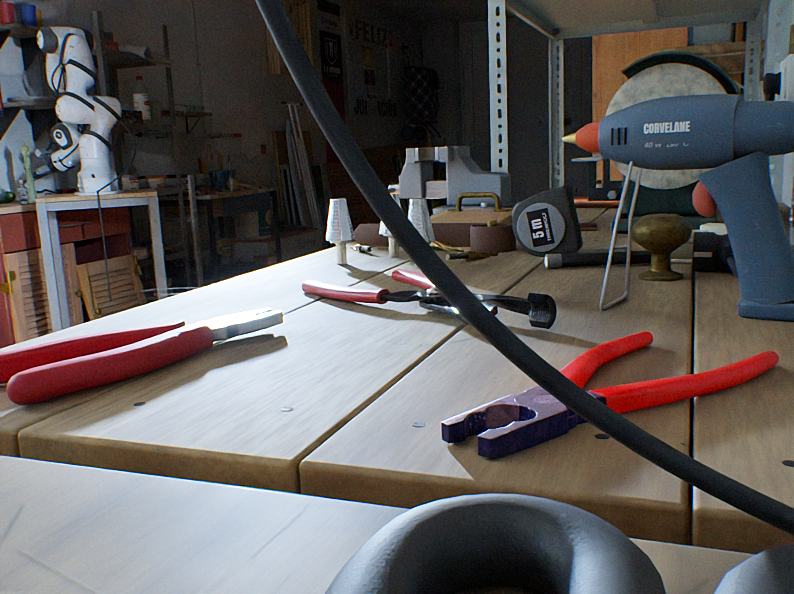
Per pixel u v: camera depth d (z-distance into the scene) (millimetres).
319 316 593
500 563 208
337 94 7108
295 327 559
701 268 701
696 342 470
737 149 508
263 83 5918
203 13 5178
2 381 441
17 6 3765
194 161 5130
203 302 674
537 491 280
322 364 458
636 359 438
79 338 474
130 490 294
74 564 241
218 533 257
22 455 368
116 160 3837
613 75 3095
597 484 281
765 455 299
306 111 6582
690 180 939
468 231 963
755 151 505
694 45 2201
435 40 9139
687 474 211
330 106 220
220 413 378
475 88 9342
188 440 344
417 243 220
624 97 945
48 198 2935
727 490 209
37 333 3299
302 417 367
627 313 555
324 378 429
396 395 393
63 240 3407
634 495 271
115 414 384
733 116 502
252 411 379
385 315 586
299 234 5762
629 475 287
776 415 341
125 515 273
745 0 1902
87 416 383
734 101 503
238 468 324
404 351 479
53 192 3780
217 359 480
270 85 6015
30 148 3862
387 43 8185
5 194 3391
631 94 942
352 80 7374
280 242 5494
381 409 373
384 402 383
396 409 372
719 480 210
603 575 178
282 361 468
